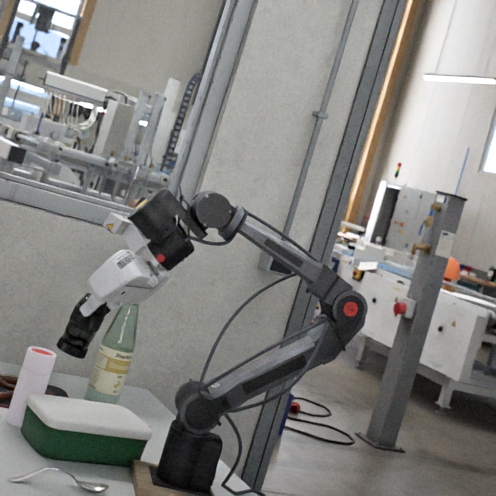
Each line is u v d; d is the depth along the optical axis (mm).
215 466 1498
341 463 4865
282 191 2254
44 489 1357
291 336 1501
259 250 2235
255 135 2215
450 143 15630
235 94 2188
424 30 17270
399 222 15407
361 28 2326
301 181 2241
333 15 2290
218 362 2203
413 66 17224
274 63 2227
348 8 2307
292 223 2270
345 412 6144
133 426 1571
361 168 16967
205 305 2181
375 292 8010
